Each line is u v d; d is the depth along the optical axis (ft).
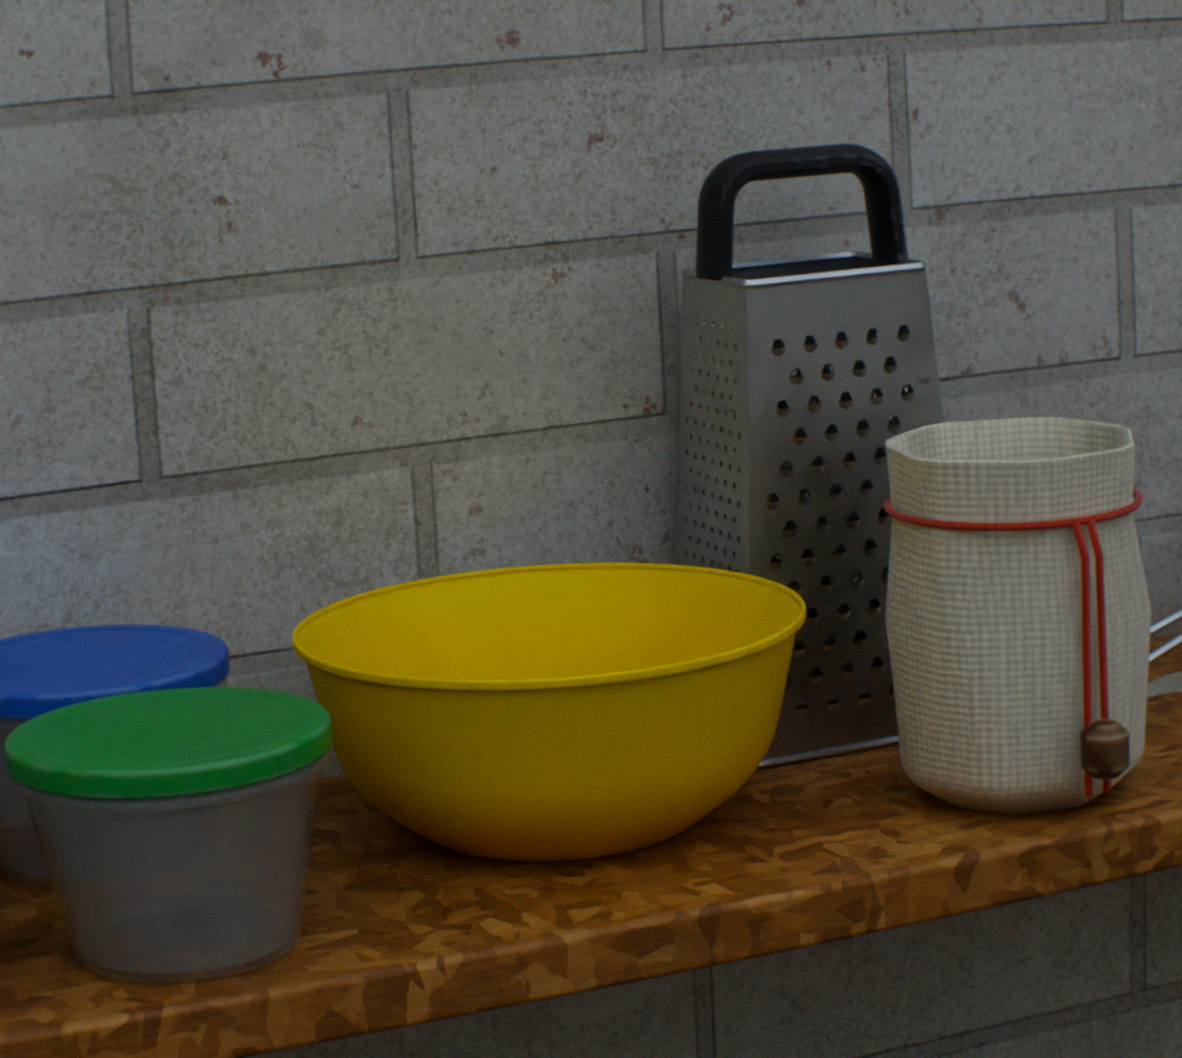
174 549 3.982
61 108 3.829
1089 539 3.657
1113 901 4.660
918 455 3.870
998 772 3.690
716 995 4.407
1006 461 3.620
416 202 4.038
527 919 3.474
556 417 4.166
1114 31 4.418
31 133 3.819
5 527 3.887
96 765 3.237
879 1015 4.524
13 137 3.810
